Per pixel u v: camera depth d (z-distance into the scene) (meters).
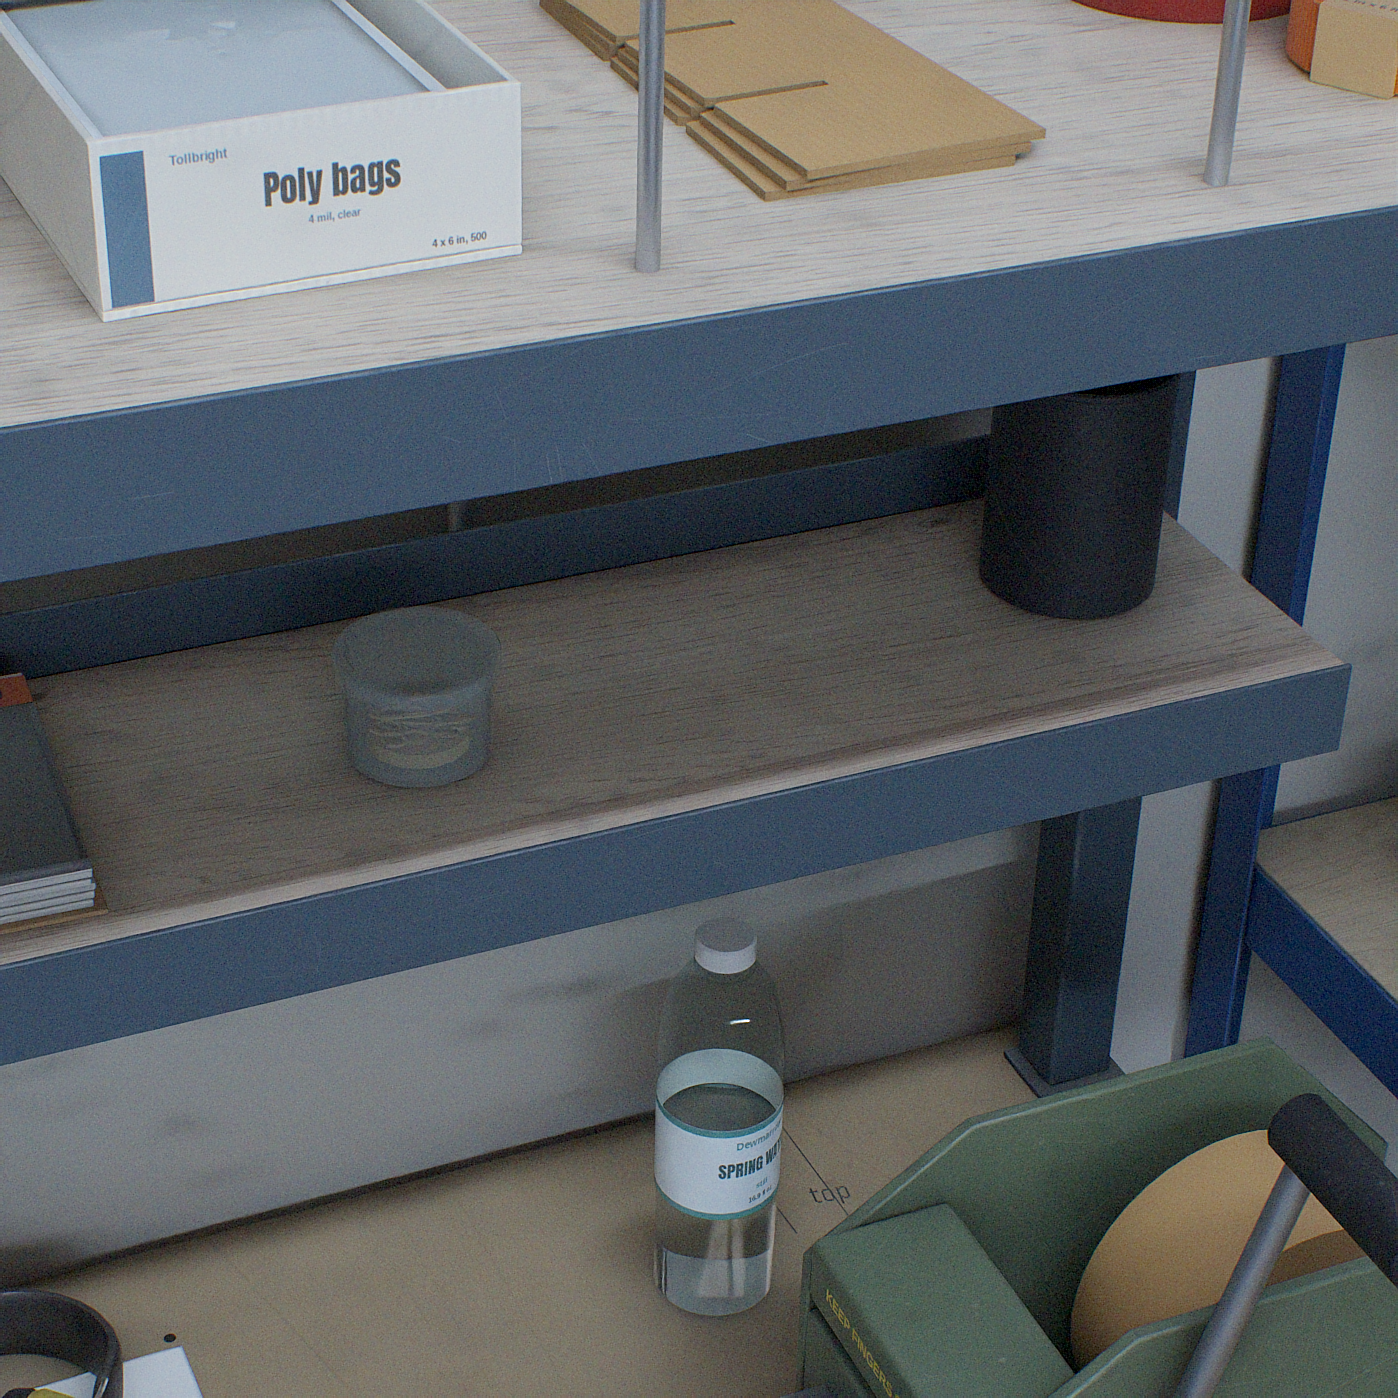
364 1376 1.413
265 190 0.801
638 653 1.248
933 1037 1.656
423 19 0.876
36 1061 1.411
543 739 1.188
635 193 0.890
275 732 1.188
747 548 1.330
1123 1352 1.151
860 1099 1.600
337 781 1.158
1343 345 1.499
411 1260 1.483
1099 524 1.254
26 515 0.753
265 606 1.250
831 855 1.181
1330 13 0.974
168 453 0.760
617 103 0.956
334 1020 1.473
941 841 1.202
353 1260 1.482
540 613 1.275
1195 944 1.706
